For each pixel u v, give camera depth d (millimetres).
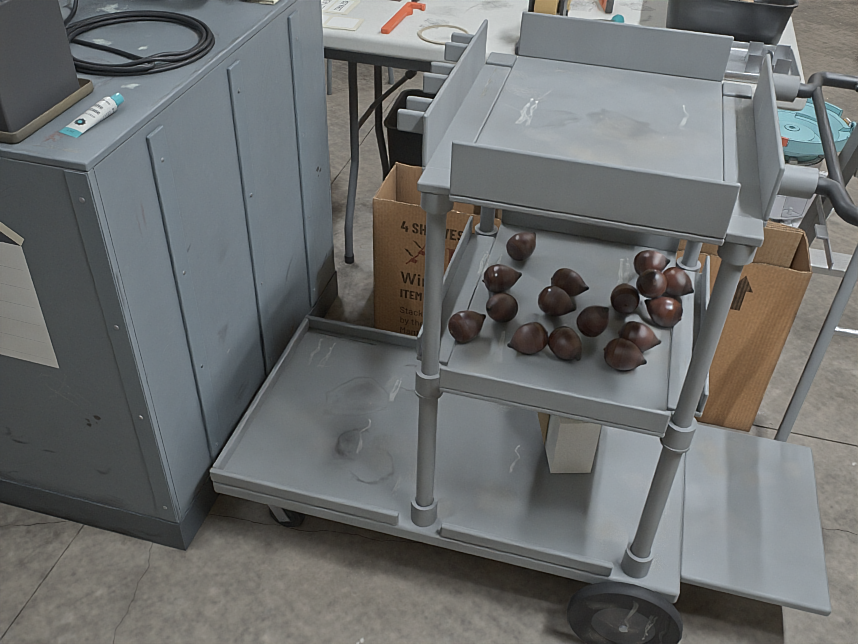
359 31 1952
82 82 1317
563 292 1397
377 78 2425
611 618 1474
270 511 1726
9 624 1558
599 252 1581
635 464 1662
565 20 1378
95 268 1258
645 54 1377
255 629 1565
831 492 1866
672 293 1454
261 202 1740
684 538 1544
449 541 1514
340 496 1577
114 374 1407
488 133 1203
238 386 1807
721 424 2009
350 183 2380
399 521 1536
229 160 1560
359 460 1648
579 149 1173
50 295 1326
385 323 2094
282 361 1825
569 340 1308
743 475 1668
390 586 1646
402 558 1697
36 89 1213
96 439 1540
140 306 1349
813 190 1019
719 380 1929
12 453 1647
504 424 1736
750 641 1577
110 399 1453
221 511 1774
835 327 1744
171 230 1386
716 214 985
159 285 1396
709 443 1732
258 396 1736
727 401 1961
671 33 1346
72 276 1286
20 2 1149
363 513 1531
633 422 1220
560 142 1188
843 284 1702
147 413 1447
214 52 1457
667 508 1578
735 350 1867
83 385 1449
